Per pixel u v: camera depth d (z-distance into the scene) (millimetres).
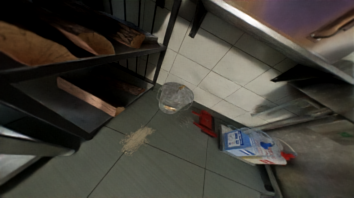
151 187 449
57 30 186
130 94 706
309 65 411
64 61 198
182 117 852
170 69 761
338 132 388
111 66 850
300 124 703
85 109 508
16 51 139
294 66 503
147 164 507
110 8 534
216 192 540
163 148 596
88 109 514
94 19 319
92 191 375
